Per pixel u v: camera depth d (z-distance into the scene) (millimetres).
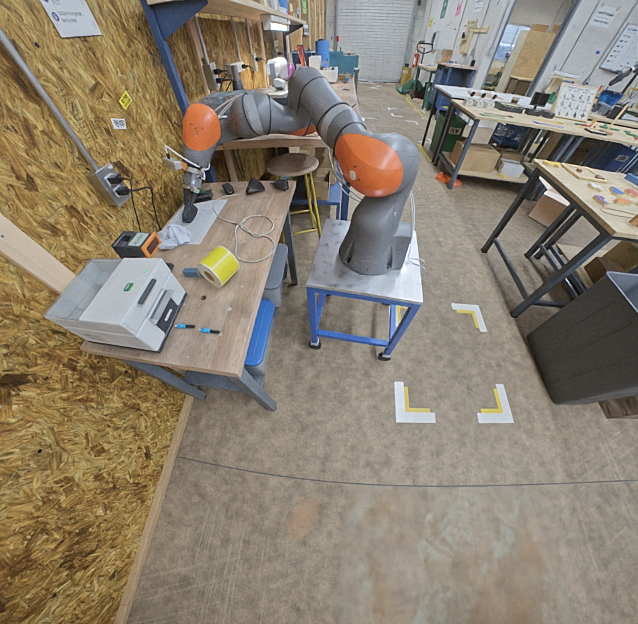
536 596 646
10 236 383
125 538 687
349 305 1469
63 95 445
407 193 658
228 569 739
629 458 875
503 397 1099
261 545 789
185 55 825
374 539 795
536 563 702
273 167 1227
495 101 1983
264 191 948
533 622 606
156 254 738
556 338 1074
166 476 897
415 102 5132
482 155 2115
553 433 976
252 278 659
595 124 1935
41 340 466
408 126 3773
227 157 1306
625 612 587
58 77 427
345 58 1894
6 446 392
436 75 3964
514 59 4284
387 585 705
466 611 643
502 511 816
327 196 1752
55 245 485
